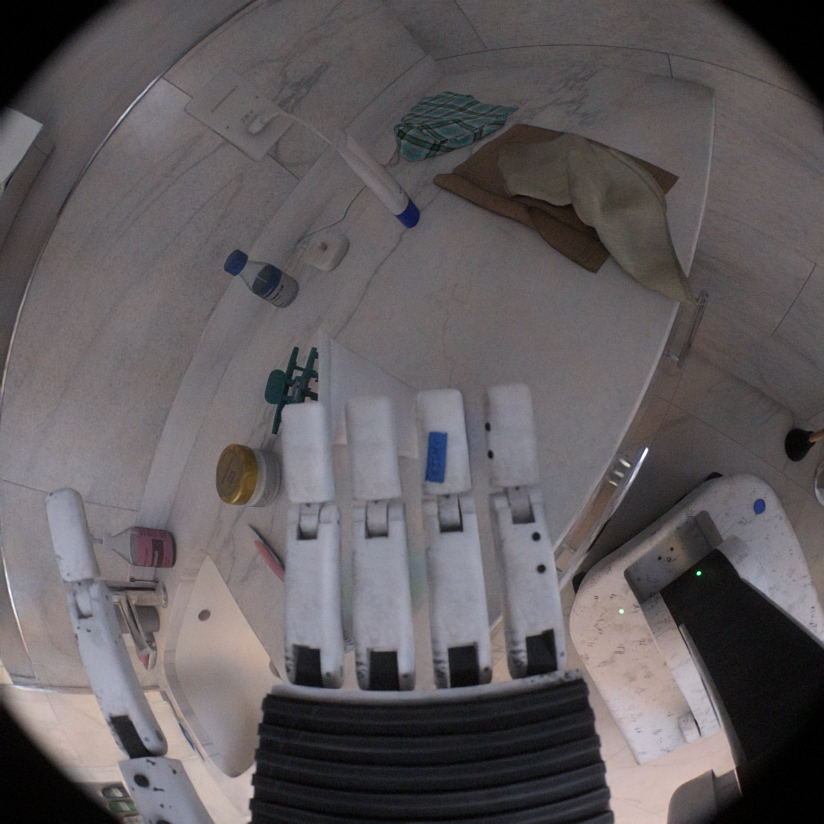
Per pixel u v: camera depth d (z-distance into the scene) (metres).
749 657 0.143
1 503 0.228
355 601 0.081
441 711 0.053
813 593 0.257
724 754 0.321
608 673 0.467
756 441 0.670
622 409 0.199
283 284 0.398
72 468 0.336
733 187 0.301
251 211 0.401
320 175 0.429
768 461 0.632
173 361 0.419
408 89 0.425
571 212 0.246
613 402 0.204
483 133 0.327
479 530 0.229
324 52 0.311
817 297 0.292
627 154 0.229
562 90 0.294
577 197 0.211
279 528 0.330
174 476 0.475
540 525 0.088
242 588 0.341
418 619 0.231
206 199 0.346
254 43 0.240
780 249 0.309
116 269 0.300
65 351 0.283
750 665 0.133
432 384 0.280
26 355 0.234
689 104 0.194
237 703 0.483
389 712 0.053
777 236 0.295
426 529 0.091
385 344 0.317
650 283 0.200
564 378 0.226
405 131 0.333
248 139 0.329
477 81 0.389
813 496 0.498
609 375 0.209
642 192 0.204
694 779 0.067
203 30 0.182
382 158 0.429
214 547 0.389
